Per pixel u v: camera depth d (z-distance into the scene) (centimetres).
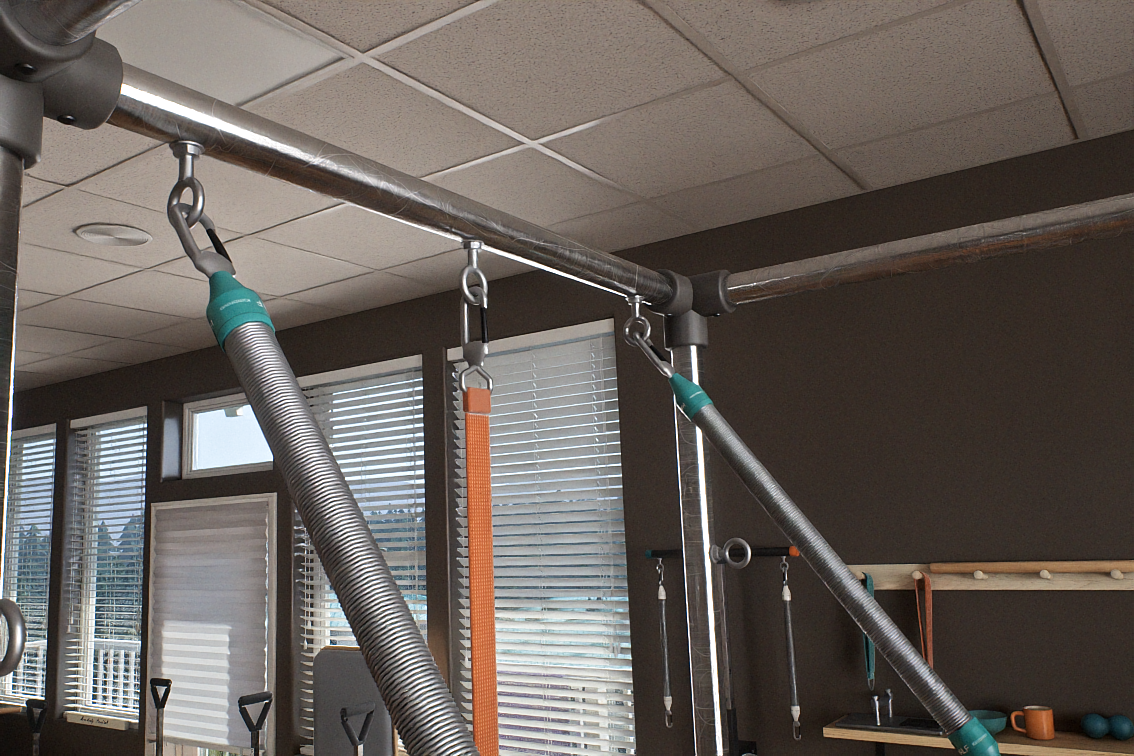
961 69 223.1
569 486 368.2
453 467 399.6
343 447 442.2
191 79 211.2
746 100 234.5
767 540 310.9
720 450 81.9
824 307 308.1
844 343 303.0
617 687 346.9
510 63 210.9
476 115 235.4
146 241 320.6
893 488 289.4
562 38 201.0
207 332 467.9
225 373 490.3
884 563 288.6
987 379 277.2
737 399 322.4
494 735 64.9
